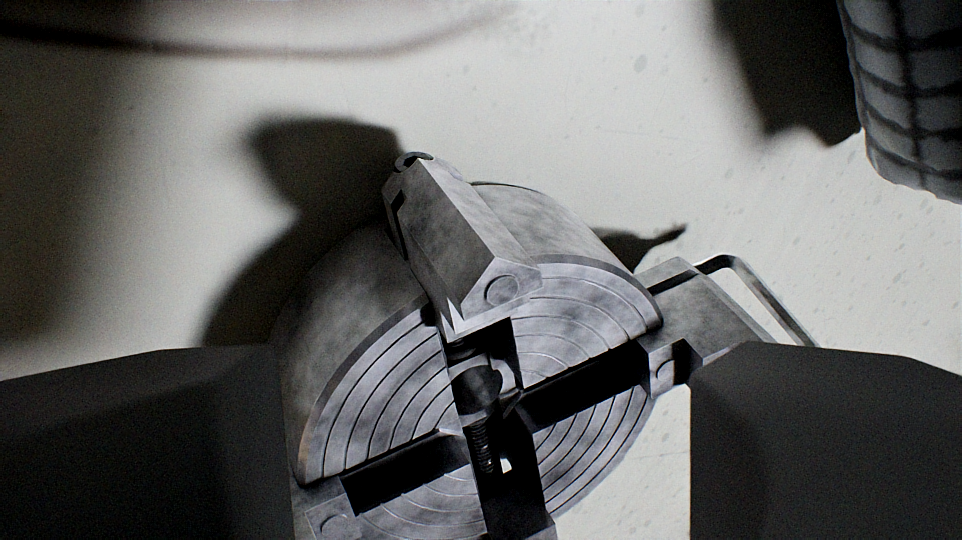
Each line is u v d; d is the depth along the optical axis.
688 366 0.169
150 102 0.135
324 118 0.147
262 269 0.157
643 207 0.184
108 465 0.067
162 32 0.131
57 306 0.146
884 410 0.062
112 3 0.126
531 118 0.163
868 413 0.061
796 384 0.071
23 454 0.060
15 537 0.059
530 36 0.154
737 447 0.059
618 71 0.165
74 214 0.139
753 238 0.202
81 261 0.144
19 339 0.146
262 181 0.149
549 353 0.161
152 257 0.148
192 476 0.075
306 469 0.153
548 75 0.159
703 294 0.173
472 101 0.156
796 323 0.175
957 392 0.070
